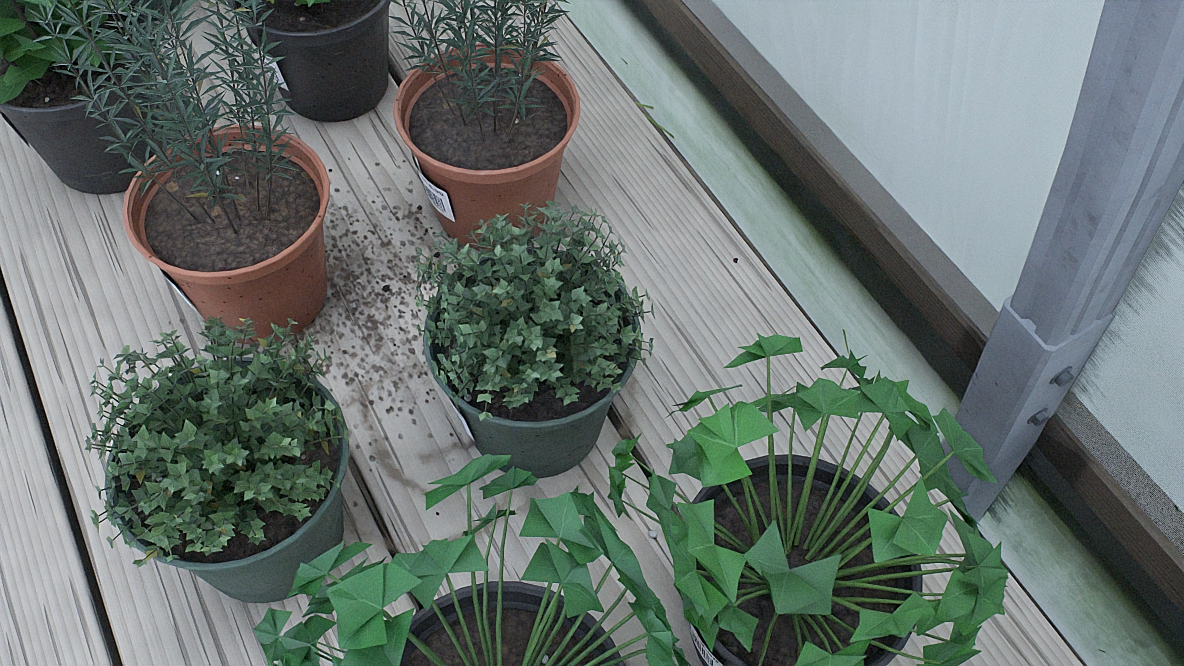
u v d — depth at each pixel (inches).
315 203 22.54
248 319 18.23
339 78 26.57
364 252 25.68
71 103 23.78
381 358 24.00
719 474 15.07
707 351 24.40
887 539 13.91
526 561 21.40
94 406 23.06
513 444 20.58
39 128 23.98
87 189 26.15
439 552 14.57
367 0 26.24
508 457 15.66
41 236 25.62
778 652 17.41
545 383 20.15
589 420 20.42
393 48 29.77
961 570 15.62
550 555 15.03
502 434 20.23
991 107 31.71
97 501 21.81
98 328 24.19
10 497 21.80
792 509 18.86
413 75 24.21
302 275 22.61
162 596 20.74
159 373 17.36
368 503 44.64
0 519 21.52
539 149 23.58
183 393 17.60
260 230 21.95
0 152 27.09
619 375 20.39
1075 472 38.21
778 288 25.49
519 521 21.88
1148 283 29.30
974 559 16.02
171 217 22.21
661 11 52.91
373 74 27.32
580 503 16.09
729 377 24.03
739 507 17.40
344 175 27.05
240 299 22.06
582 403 19.95
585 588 14.73
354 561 21.28
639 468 22.68
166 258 21.58
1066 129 28.95
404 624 13.48
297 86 26.81
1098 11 24.97
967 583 15.46
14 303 24.51
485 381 18.10
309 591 14.43
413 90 24.29
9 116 24.09
